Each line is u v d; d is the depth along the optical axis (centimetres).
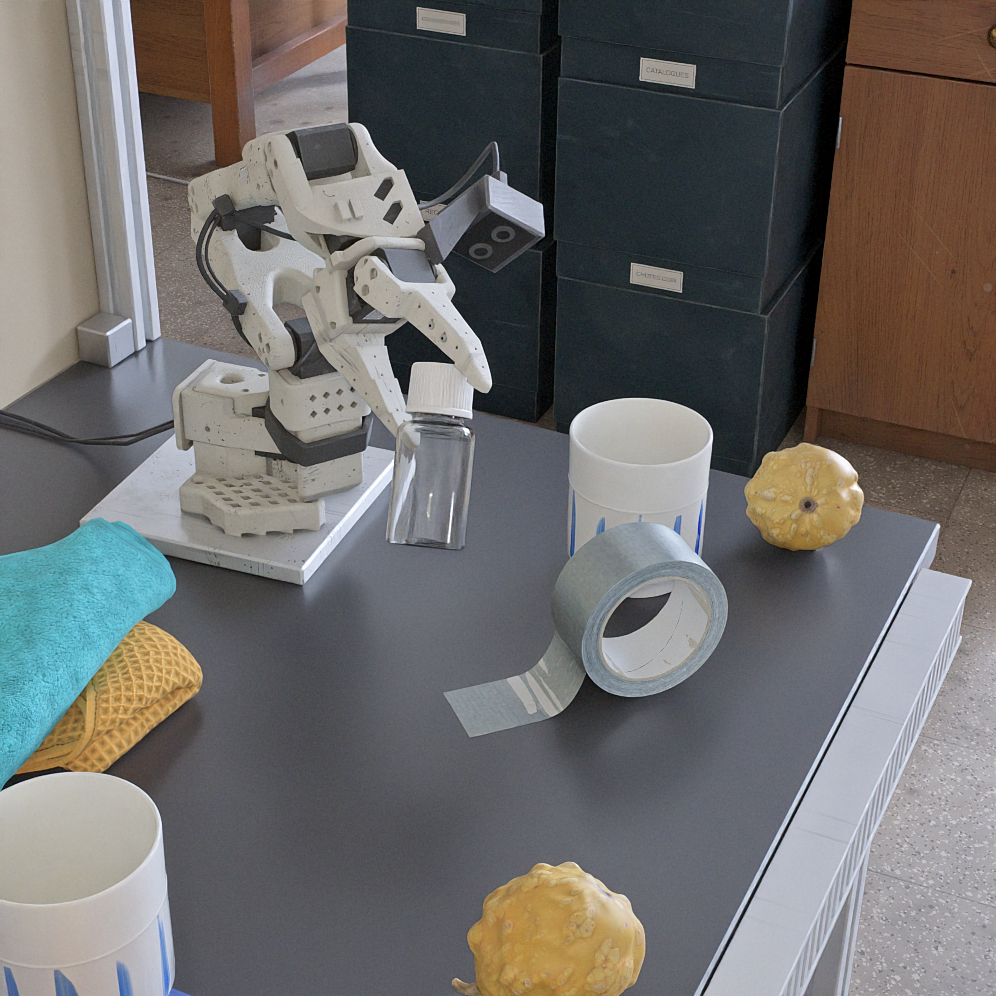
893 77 238.3
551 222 265.3
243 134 362.1
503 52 248.9
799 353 267.3
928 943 183.0
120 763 90.0
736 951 80.0
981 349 251.1
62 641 88.7
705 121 233.2
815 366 262.8
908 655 99.3
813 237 263.1
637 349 253.5
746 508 111.8
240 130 360.7
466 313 270.9
